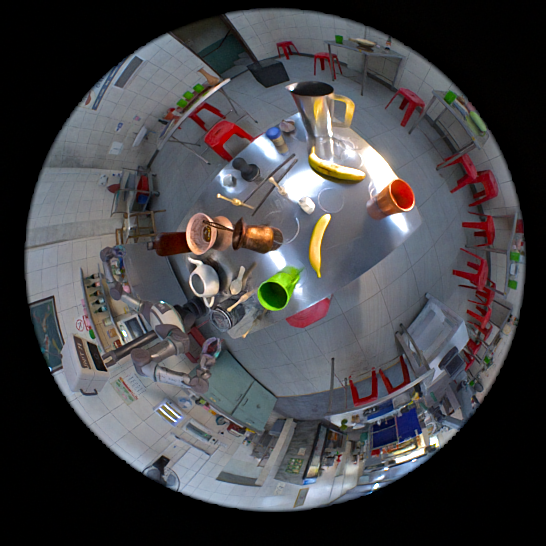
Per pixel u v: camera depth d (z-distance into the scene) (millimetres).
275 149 378
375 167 288
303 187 376
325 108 184
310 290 417
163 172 1677
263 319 487
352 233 353
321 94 173
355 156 303
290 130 334
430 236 708
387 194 234
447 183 441
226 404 961
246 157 413
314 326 1213
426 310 678
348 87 544
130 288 905
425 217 705
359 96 562
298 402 1496
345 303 1093
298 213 394
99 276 633
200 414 803
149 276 1231
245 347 1542
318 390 1331
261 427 903
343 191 341
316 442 809
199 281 536
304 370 1334
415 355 817
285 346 1351
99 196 744
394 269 907
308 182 368
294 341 1306
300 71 609
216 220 487
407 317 881
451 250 580
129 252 1035
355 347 1104
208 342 367
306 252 404
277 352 1400
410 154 606
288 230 411
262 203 423
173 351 367
